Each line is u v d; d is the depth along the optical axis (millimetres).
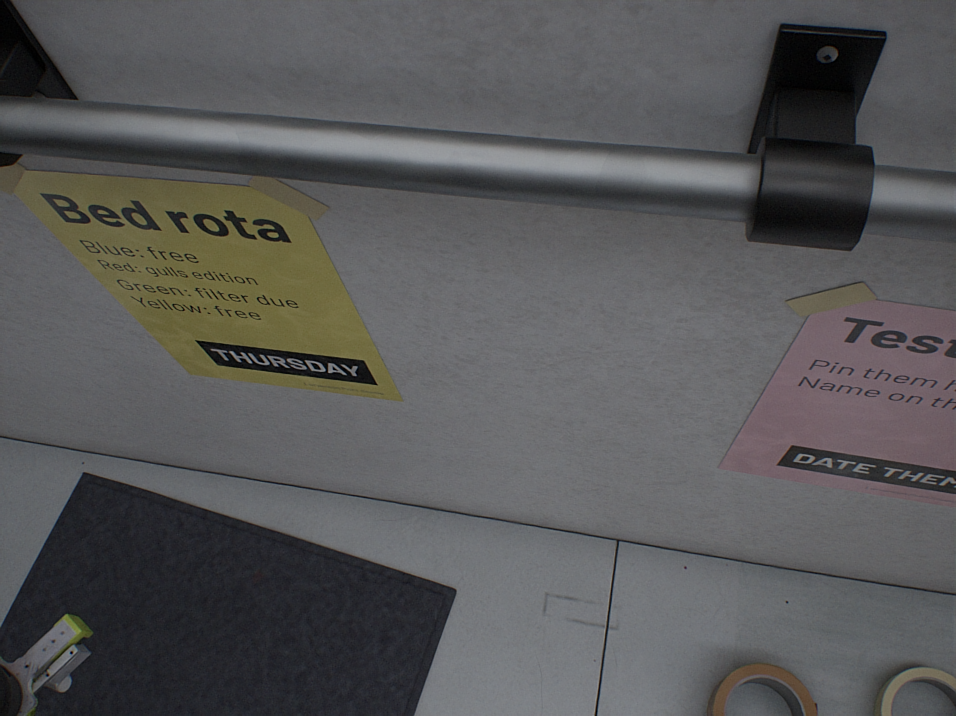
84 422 1021
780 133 340
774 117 345
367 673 963
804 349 540
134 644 1007
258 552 1043
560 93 387
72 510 1096
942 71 333
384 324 629
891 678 898
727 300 509
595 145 347
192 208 537
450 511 1050
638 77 369
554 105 394
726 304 514
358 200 494
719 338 551
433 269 545
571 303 548
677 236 464
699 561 983
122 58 426
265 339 695
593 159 343
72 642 758
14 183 554
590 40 357
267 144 369
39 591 1050
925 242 427
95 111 386
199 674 983
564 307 555
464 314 590
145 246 595
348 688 958
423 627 980
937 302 469
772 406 619
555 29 355
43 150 398
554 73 377
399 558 1024
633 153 342
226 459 1041
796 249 453
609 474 818
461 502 1005
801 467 707
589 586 984
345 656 975
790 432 652
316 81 412
